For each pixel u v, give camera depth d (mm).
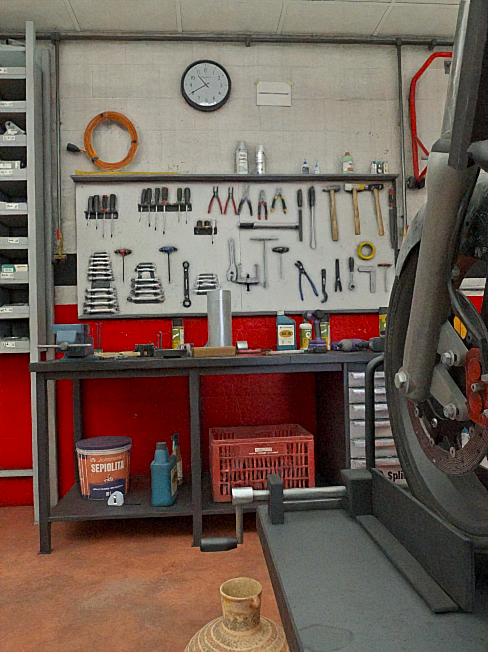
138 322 2901
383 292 2982
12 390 2846
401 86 2983
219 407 2925
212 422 2921
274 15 2809
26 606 1749
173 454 2650
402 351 973
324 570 769
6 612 1712
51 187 2863
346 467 2295
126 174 2811
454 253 647
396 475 2312
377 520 971
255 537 2316
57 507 2331
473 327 616
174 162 2931
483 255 636
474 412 628
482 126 503
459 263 829
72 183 2888
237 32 2957
